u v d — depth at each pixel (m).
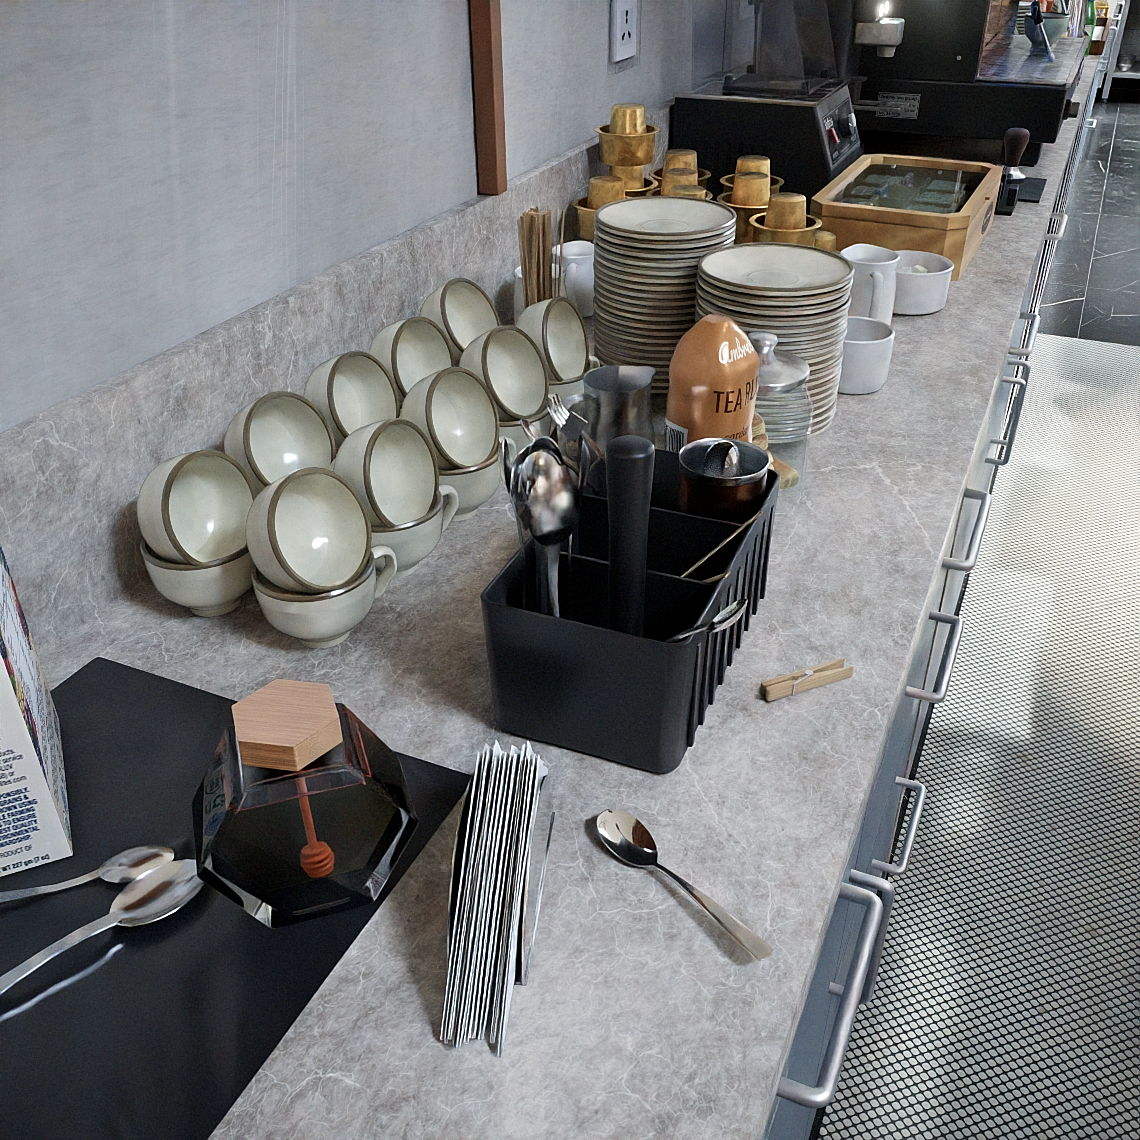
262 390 1.031
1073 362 3.834
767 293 1.036
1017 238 1.760
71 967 0.610
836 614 0.890
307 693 0.603
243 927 0.632
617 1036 0.573
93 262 0.848
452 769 0.741
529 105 1.436
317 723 0.582
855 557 0.963
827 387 1.108
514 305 1.388
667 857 0.675
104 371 0.881
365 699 0.805
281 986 0.599
